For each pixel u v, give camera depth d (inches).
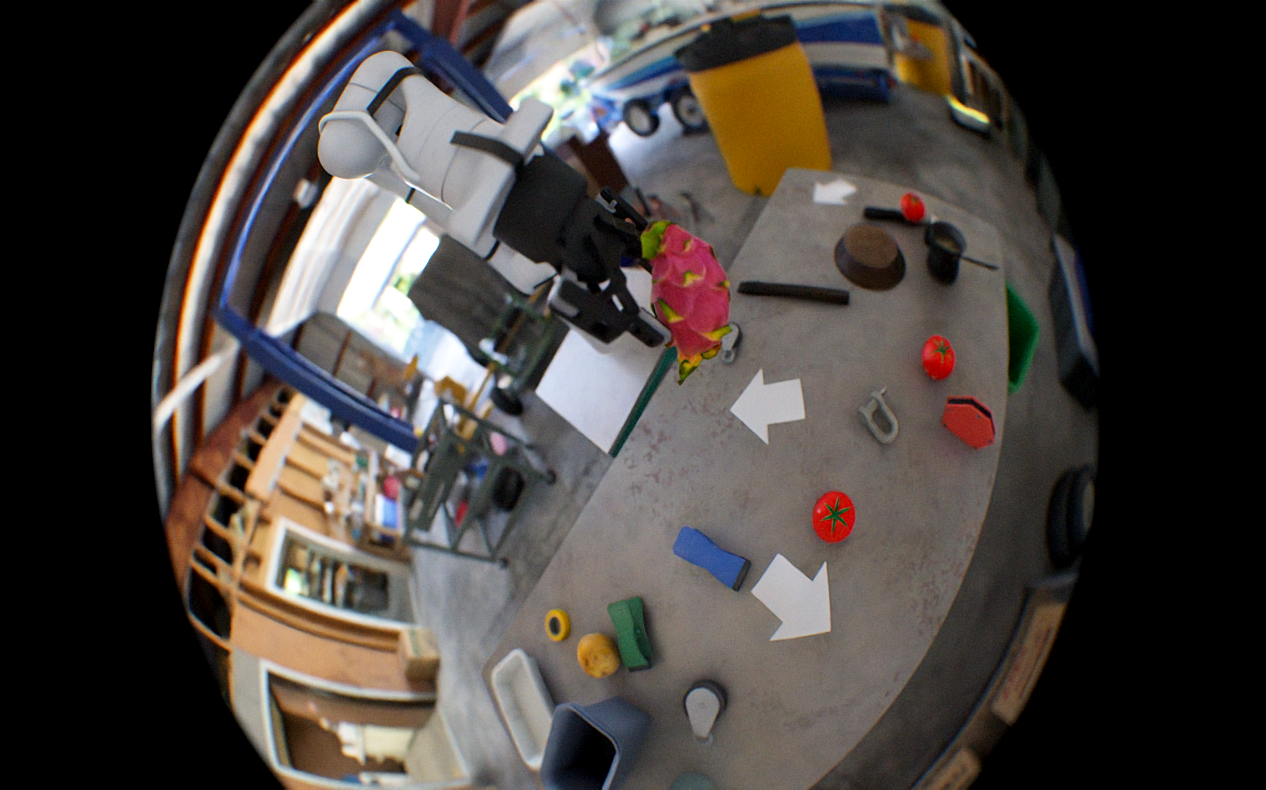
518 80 167.14
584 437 75.86
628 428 26.22
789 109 44.24
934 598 7.63
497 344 106.38
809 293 18.49
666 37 69.94
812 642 11.35
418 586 108.60
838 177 20.54
